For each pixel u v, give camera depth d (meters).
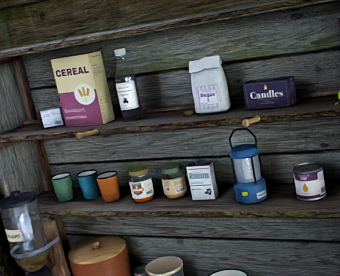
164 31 1.757
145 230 2.016
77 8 1.913
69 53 1.943
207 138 1.797
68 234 2.199
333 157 1.630
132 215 1.738
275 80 1.478
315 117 1.391
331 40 1.539
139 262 2.072
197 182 1.695
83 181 1.901
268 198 1.614
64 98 1.801
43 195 2.079
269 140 1.704
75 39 1.653
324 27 1.538
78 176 1.904
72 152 2.065
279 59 1.619
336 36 1.530
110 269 1.905
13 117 2.011
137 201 1.787
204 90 1.564
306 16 1.551
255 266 1.854
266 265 1.834
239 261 1.876
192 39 1.723
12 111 2.008
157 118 1.676
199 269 1.959
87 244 2.032
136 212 1.735
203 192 1.697
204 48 1.713
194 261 1.959
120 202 1.831
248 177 1.610
